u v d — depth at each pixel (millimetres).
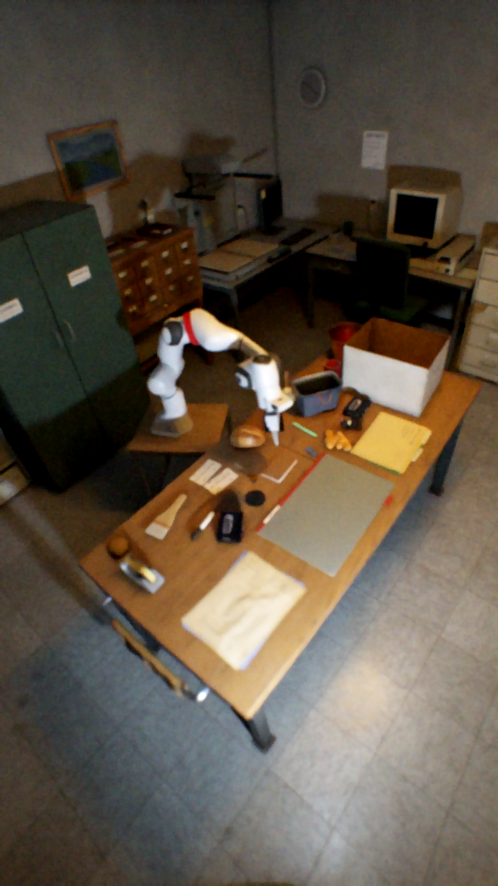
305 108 3475
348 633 2010
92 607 2224
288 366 3647
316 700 1806
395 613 2054
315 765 1625
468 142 2903
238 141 3506
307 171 3820
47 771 1681
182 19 2724
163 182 3136
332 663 1915
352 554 1445
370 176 3490
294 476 1722
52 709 1858
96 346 2587
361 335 2025
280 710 1790
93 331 2528
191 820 1530
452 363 3484
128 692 1895
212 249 3633
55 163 2498
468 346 3204
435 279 2994
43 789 1637
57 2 2201
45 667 2002
